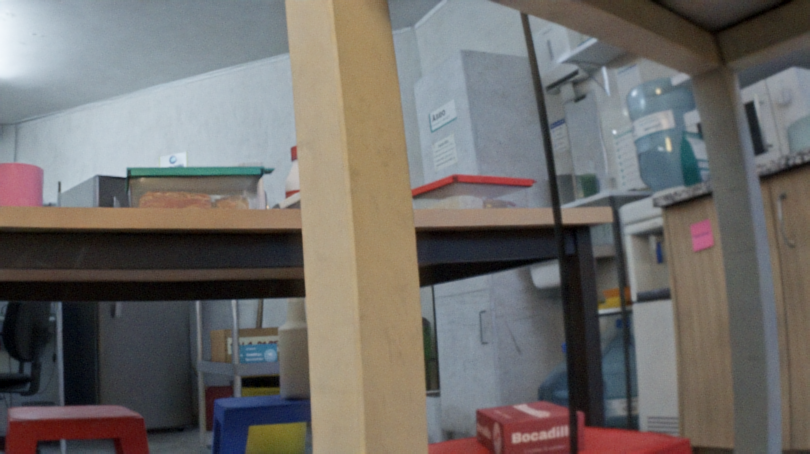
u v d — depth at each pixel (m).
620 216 2.655
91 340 4.180
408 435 0.237
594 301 0.886
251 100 4.977
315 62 0.274
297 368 1.537
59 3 3.981
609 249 2.637
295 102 0.286
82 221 0.726
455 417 3.069
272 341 2.573
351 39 0.268
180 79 5.278
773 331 0.412
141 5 4.072
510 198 3.020
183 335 4.418
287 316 1.599
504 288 2.901
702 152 1.747
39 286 1.323
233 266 0.785
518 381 2.810
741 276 0.428
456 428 3.051
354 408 0.234
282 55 4.875
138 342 4.222
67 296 1.331
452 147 3.220
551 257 0.967
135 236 0.767
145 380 4.186
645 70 2.511
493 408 0.769
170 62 4.947
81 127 5.751
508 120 3.123
